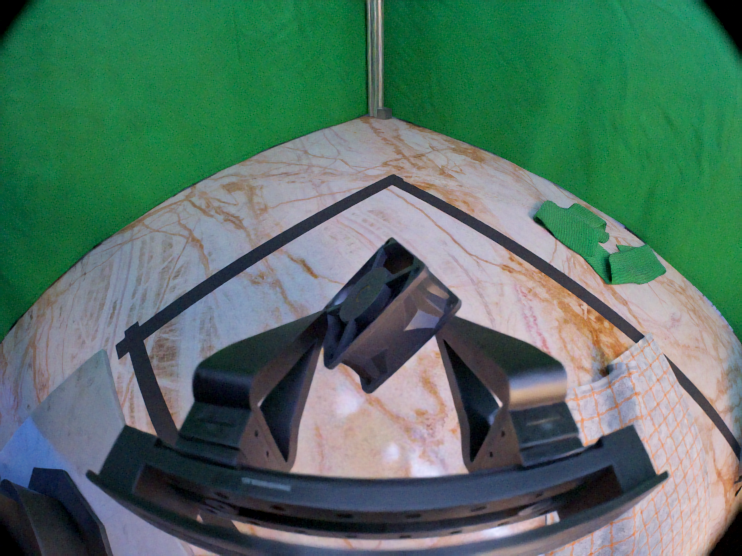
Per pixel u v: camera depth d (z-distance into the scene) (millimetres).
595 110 337
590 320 279
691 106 171
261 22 385
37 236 275
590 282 318
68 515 94
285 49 456
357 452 208
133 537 118
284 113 558
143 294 317
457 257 349
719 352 204
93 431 179
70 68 179
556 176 477
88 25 150
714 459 101
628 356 238
